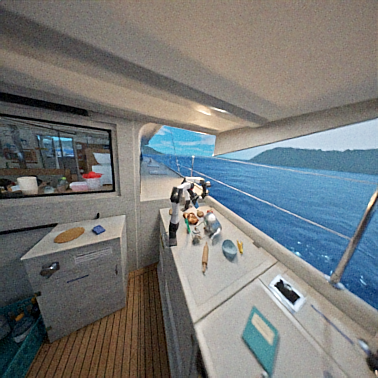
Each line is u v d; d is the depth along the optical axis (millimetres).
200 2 229
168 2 233
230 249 839
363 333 478
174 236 898
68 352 839
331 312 537
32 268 709
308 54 316
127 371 788
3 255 870
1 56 434
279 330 463
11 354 806
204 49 330
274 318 498
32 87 667
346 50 296
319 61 334
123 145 1056
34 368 769
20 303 928
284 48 306
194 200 1109
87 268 860
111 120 970
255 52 325
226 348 408
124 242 1116
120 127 1011
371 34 256
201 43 313
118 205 1165
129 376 771
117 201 1151
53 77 543
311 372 376
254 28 266
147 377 773
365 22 237
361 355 420
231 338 432
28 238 911
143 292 1233
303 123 692
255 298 563
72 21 286
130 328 978
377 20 232
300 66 357
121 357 838
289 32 267
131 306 1115
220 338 429
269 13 236
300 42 287
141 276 1387
